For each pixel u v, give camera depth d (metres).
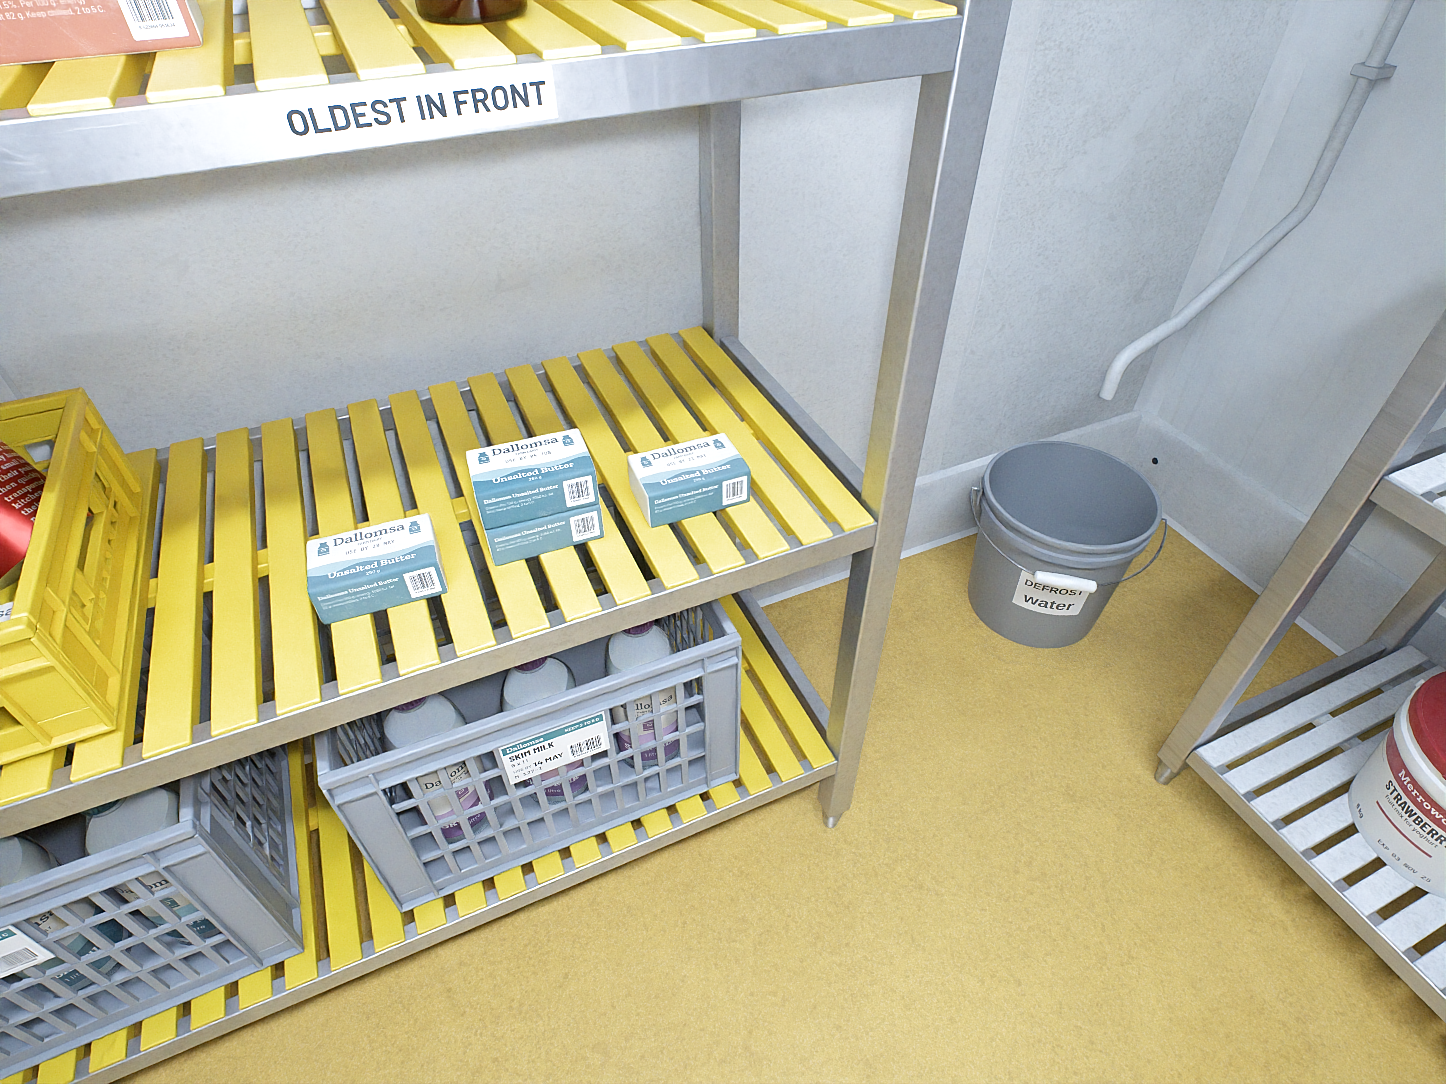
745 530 0.732
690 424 0.856
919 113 0.536
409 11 0.480
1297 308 1.307
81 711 0.557
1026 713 1.297
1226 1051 0.948
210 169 0.371
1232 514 1.501
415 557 0.652
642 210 0.948
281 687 0.607
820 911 1.070
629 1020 0.976
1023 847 1.133
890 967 1.018
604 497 1.001
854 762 1.035
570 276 0.961
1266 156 1.284
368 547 0.661
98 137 0.347
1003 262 1.234
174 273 0.791
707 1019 0.977
